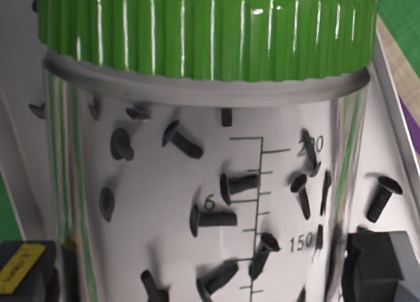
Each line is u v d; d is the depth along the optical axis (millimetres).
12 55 266
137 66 97
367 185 298
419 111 305
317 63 107
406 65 304
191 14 95
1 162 244
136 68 97
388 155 300
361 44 117
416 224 303
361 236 141
